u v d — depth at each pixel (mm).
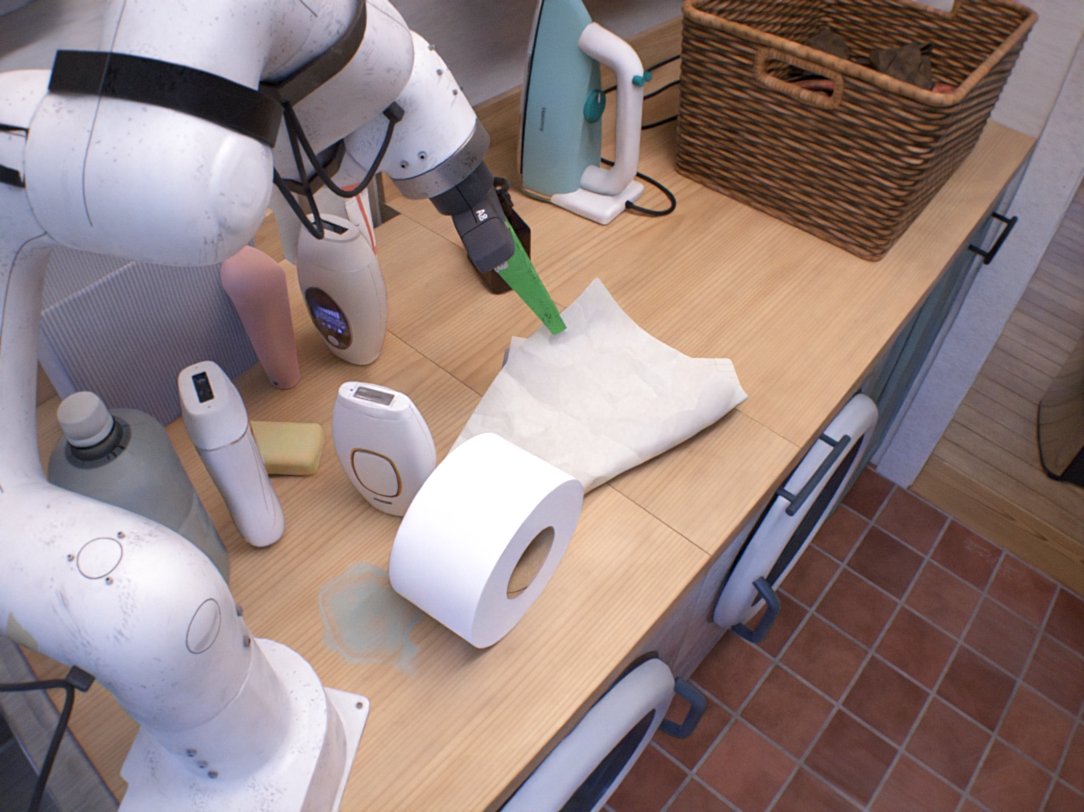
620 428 689
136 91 267
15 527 325
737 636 1569
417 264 916
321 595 618
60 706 542
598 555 649
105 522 334
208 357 736
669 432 695
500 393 696
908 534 1739
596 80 905
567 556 648
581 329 706
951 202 1043
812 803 1331
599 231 967
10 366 351
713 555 655
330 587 624
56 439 724
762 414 760
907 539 1729
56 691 550
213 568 360
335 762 494
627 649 591
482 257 548
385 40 392
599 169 987
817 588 1645
